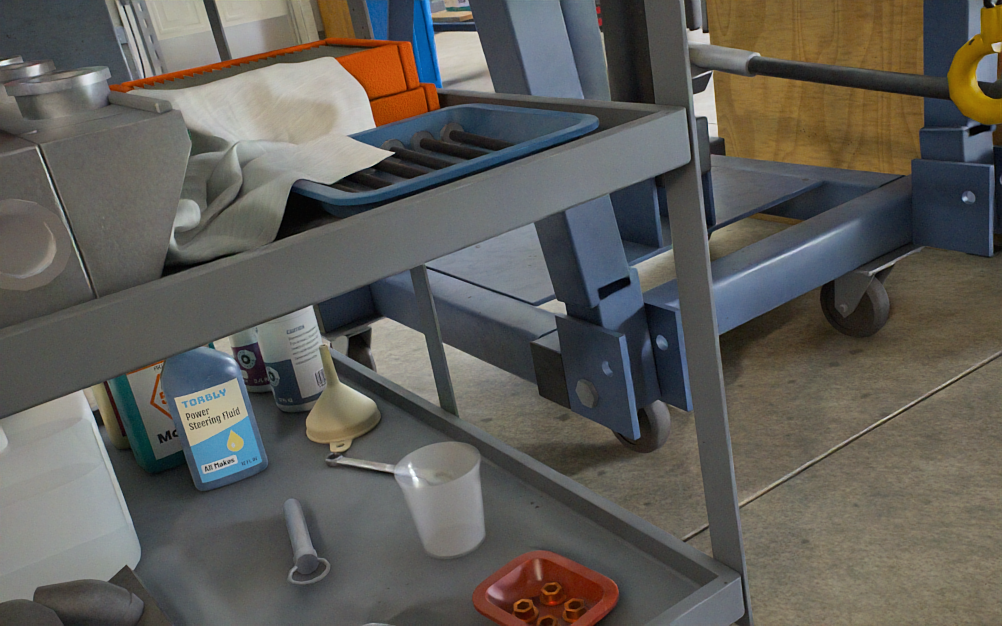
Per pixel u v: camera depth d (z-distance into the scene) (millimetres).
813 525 1100
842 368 1408
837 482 1164
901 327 1493
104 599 807
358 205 558
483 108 718
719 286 1233
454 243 548
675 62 619
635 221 1391
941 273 1643
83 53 3599
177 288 470
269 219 593
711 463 730
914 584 994
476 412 1471
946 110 1343
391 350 1739
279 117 723
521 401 1479
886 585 998
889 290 1617
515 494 936
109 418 1149
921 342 1440
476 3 970
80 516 887
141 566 939
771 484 1181
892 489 1137
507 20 943
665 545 794
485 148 683
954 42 1312
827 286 1482
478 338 1288
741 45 1915
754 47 1892
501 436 1393
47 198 452
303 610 834
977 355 1381
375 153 675
